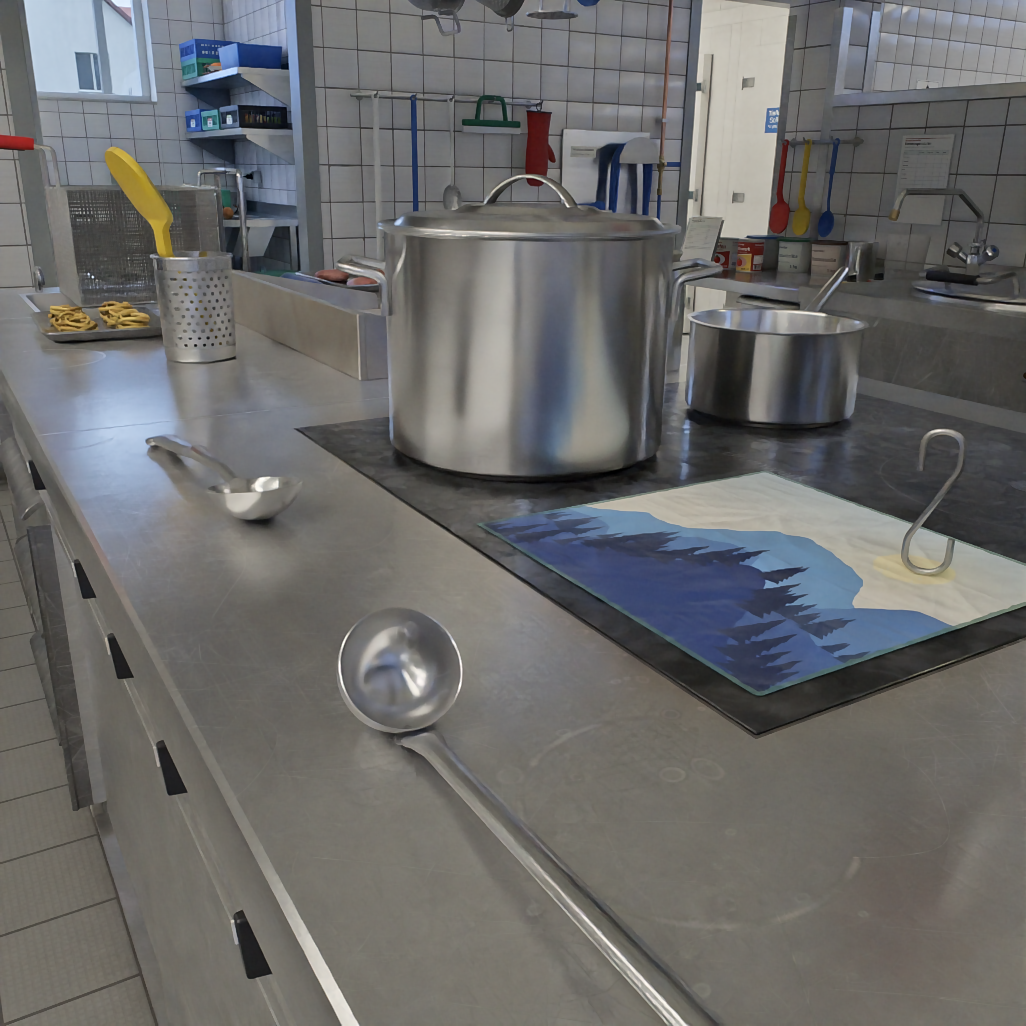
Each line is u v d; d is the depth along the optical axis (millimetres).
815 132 3839
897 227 3591
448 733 502
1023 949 367
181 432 1057
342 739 495
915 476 938
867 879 402
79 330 1579
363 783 460
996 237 3271
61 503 893
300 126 4095
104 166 6686
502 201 4673
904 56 5725
